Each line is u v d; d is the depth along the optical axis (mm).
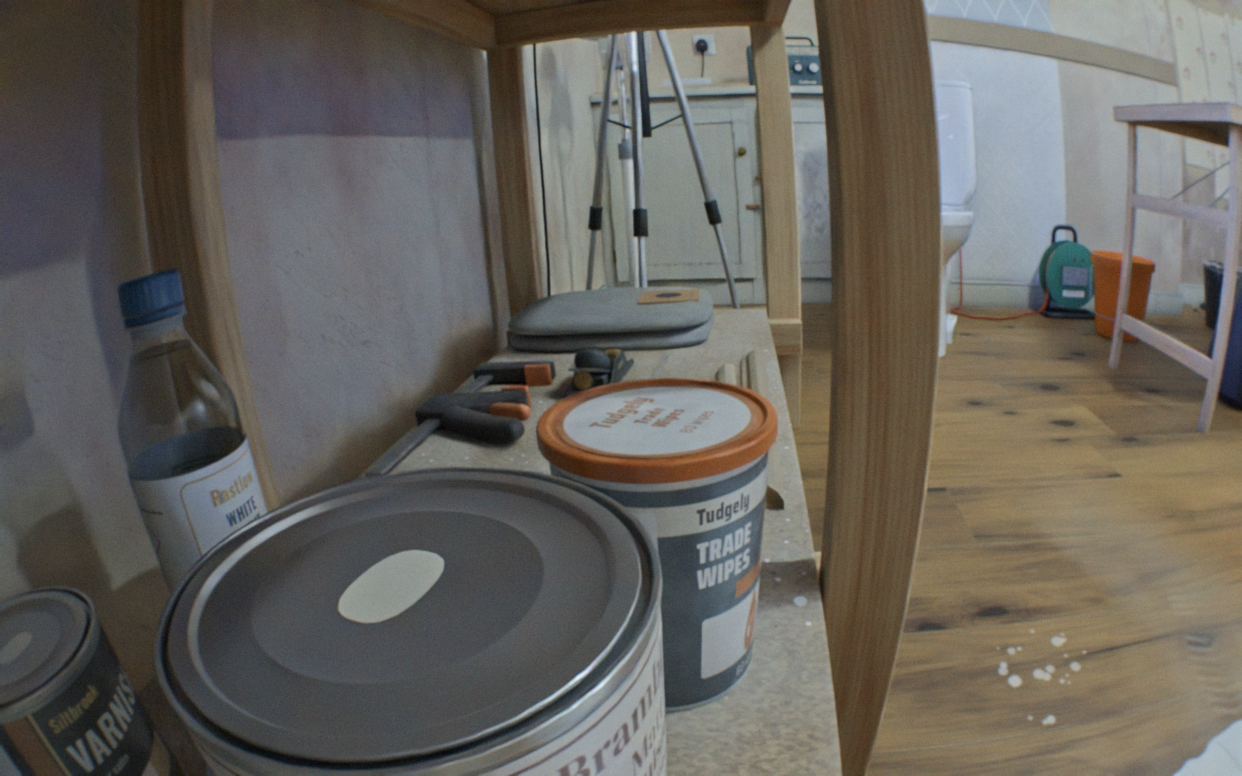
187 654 149
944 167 1752
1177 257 1981
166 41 368
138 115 393
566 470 295
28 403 347
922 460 384
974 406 1336
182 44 368
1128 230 1359
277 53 618
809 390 1517
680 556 295
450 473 256
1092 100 1872
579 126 2116
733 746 304
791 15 2280
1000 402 1343
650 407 341
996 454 1105
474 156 1235
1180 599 614
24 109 305
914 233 341
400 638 165
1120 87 1814
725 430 305
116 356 442
